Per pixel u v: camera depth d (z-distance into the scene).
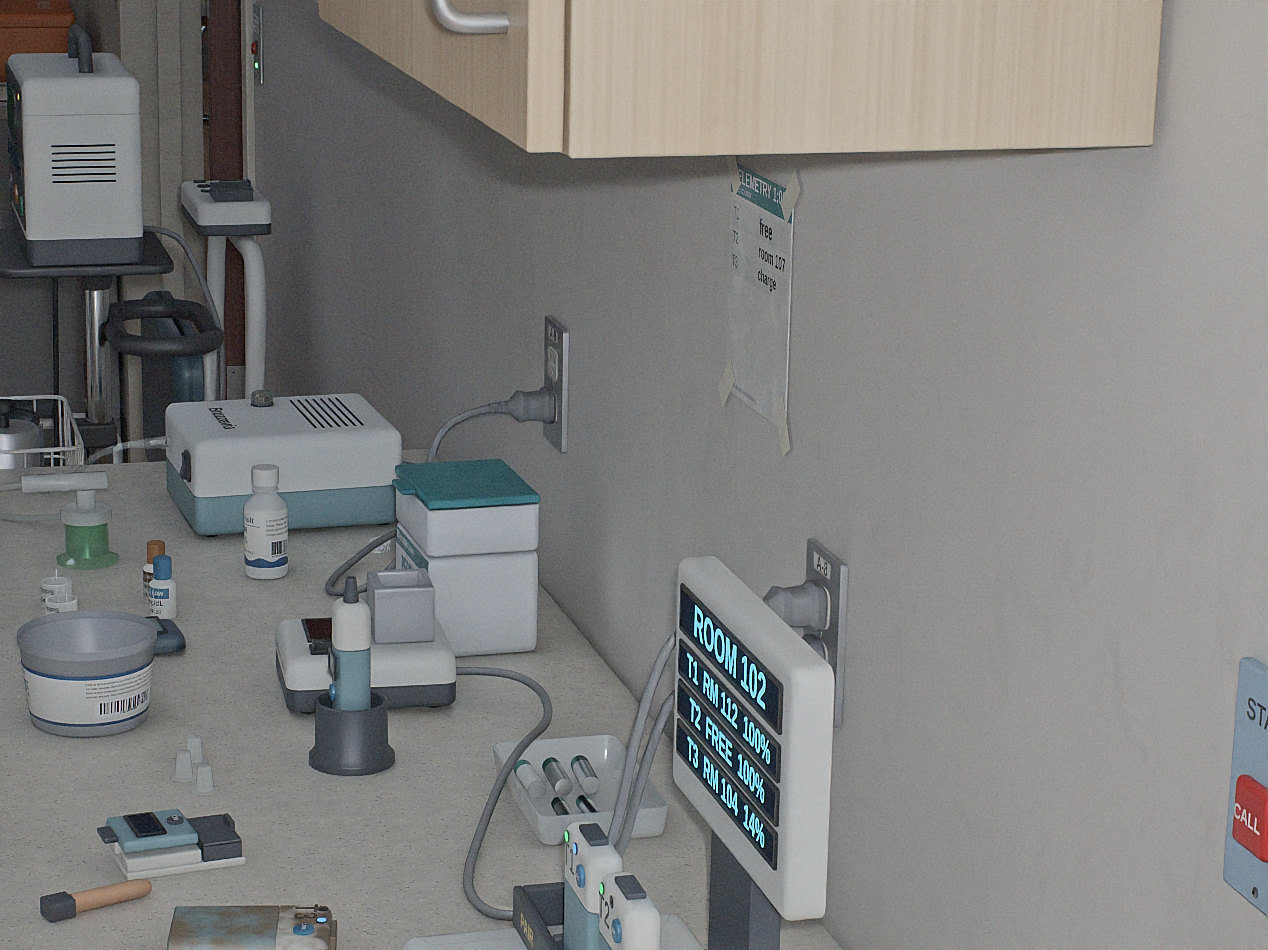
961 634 1.744
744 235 2.109
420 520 2.520
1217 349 1.404
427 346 3.255
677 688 1.803
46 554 2.812
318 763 2.262
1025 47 1.416
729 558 2.191
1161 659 1.481
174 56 6.246
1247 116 1.363
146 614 2.637
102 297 3.405
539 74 1.357
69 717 2.315
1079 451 1.566
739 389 2.138
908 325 1.804
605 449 2.527
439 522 2.495
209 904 2.010
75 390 6.606
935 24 1.401
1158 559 1.478
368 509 2.915
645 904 1.656
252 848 2.109
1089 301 1.544
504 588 2.529
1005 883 1.696
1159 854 1.494
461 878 2.064
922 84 1.407
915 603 1.816
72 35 3.338
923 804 1.820
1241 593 1.393
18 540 2.856
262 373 3.895
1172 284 1.448
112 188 3.265
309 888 2.041
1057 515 1.598
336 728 2.251
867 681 1.908
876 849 1.907
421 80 1.594
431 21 1.560
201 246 6.382
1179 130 1.432
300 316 4.116
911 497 1.814
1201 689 1.439
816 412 1.981
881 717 1.886
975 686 1.726
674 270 2.294
